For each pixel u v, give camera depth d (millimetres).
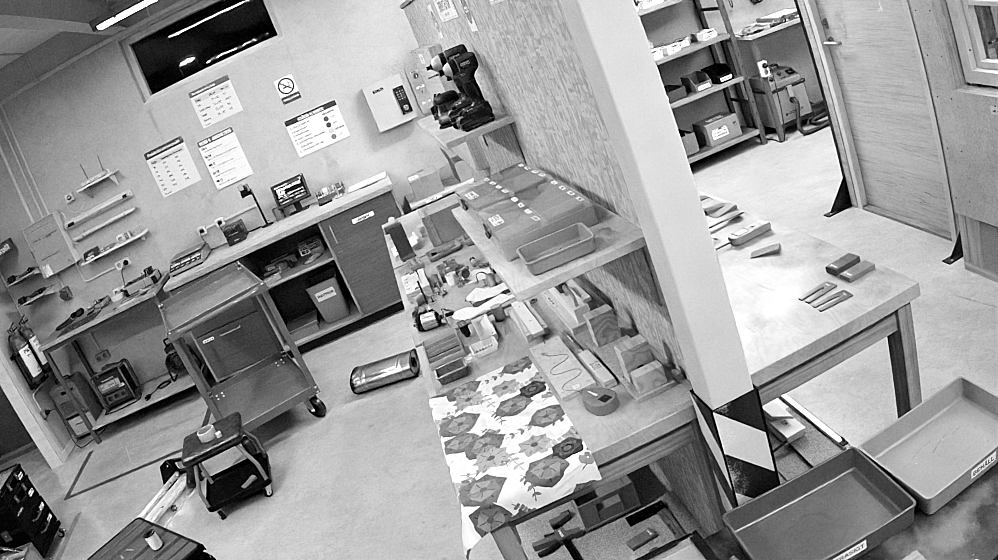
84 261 5603
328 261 5439
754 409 1537
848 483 1550
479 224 2082
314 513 3506
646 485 2570
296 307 6085
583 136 1724
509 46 2032
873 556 1332
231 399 4841
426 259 3406
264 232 5564
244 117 5634
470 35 2508
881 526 1324
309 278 5845
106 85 5348
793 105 5944
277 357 5196
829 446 2347
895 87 3477
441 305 2803
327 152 5829
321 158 5832
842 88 3962
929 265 3355
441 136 2580
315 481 3789
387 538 3119
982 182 2803
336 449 4032
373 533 3188
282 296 6040
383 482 3551
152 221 5700
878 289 1736
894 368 1817
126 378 5666
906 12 3052
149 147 5546
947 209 3389
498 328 2421
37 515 3970
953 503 1342
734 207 2569
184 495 4098
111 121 5430
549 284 1543
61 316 5739
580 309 2171
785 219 4529
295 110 5696
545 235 1715
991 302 2856
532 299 2513
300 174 5739
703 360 1486
